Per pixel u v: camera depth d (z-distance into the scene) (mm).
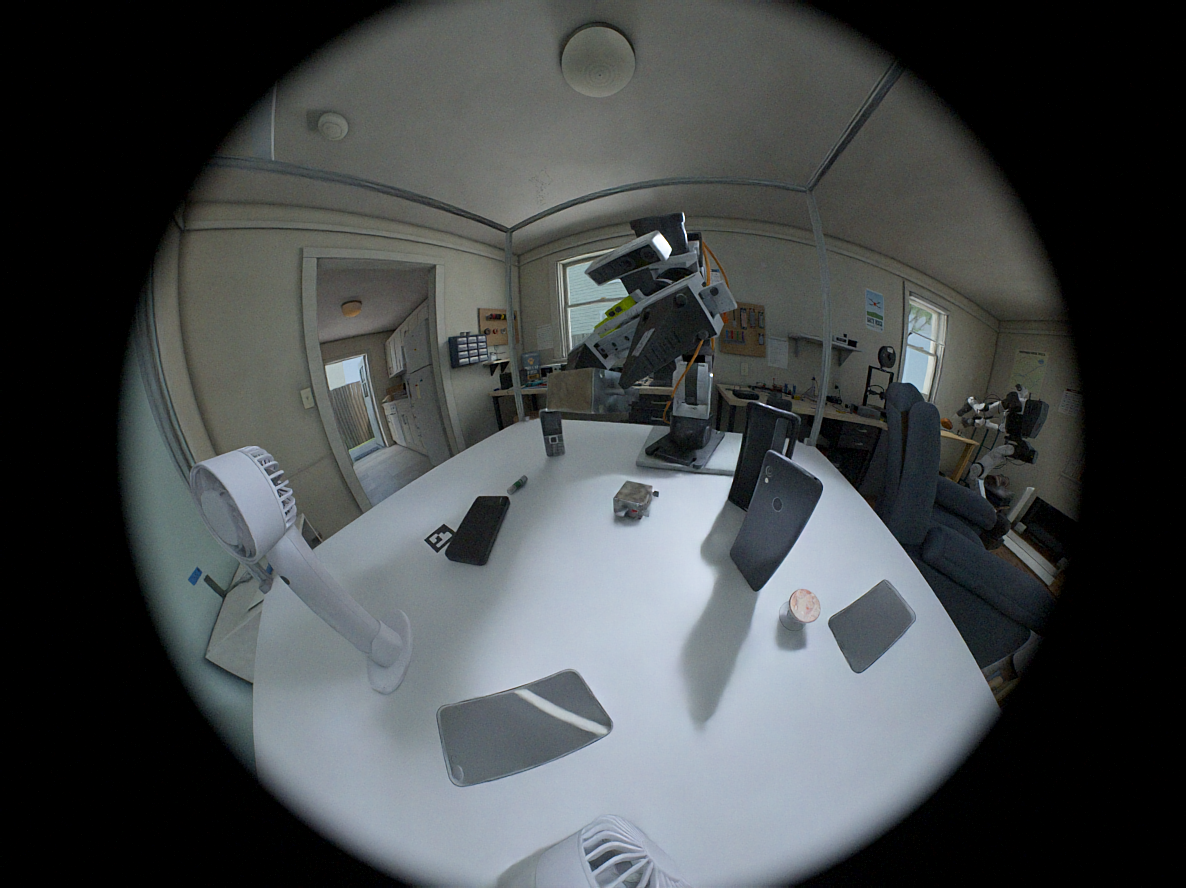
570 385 148
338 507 619
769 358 1443
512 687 88
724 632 125
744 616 133
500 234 1272
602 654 126
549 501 350
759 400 1147
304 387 397
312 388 447
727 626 130
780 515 136
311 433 468
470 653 110
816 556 159
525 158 468
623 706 78
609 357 226
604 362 223
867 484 871
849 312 856
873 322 735
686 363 398
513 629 145
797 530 114
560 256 1690
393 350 2457
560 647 132
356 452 2939
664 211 1110
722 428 1870
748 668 84
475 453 547
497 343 1902
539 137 337
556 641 138
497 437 653
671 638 133
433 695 58
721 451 439
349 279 737
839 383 1168
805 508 109
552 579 210
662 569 214
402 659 74
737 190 632
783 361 1391
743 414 1738
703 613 151
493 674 96
